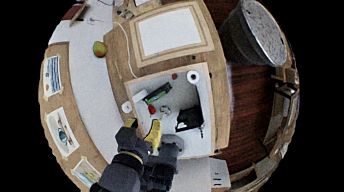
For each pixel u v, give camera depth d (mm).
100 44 453
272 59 362
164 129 520
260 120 1249
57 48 178
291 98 386
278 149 542
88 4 217
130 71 564
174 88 453
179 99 462
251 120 1295
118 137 103
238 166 1614
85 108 404
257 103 1204
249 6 283
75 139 272
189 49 463
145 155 121
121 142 105
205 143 499
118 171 74
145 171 363
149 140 148
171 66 514
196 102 450
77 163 211
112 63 575
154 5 541
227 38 755
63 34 192
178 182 764
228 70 1209
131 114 641
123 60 555
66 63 270
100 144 437
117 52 549
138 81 478
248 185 833
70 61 307
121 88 606
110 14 609
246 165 1571
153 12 434
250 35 394
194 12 396
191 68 417
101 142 450
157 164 352
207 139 490
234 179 1504
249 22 345
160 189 231
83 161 257
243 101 1261
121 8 578
